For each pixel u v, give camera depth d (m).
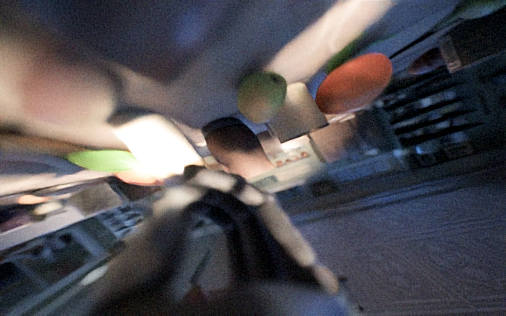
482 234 1.076
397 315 0.842
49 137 0.102
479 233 1.090
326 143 1.863
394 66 0.308
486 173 1.652
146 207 3.098
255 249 0.060
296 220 2.225
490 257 0.932
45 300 2.428
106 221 3.178
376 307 0.910
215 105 0.155
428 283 0.926
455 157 1.896
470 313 0.749
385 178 2.161
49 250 2.125
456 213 1.318
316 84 0.221
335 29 0.108
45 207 0.627
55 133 0.100
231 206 0.081
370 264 1.176
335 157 1.902
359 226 1.616
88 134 0.117
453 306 0.794
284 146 1.795
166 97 0.109
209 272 1.836
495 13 0.174
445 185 1.719
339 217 1.900
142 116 0.111
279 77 0.112
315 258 1.432
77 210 0.834
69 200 0.834
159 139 0.114
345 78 0.143
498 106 1.677
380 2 0.099
